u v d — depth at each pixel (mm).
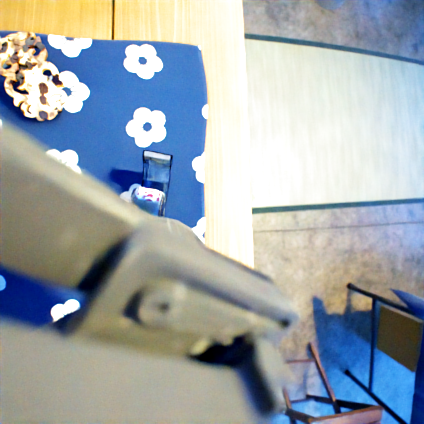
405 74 1172
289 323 56
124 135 222
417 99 1190
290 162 1050
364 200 1129
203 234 238
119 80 220
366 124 1125
